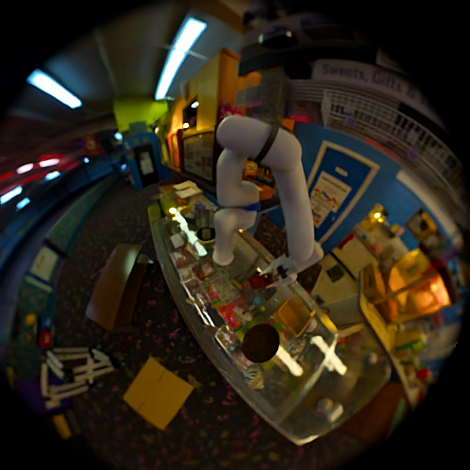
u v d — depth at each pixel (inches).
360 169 19.79
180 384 21.37
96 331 25.78
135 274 49.41
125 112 46.66
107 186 183.78
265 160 6.03
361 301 13.43
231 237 17.49
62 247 43.49
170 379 22.22
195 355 32.40
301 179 6.96
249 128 4.75
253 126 4.56
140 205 112.21
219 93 14.76
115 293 31.27
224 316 25.07
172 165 78.61
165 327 39.39
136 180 137.46
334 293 50.44
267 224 95.49
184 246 41.46
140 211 102.50
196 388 21.12
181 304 17.51
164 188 102.56
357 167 20.71
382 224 29.71
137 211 102.78
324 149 30.65
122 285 34.40
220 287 24.86
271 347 11.88
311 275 61.72
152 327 37.96
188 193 45.08
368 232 38.28
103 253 61.47
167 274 21.07
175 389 19.15
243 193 12.45
